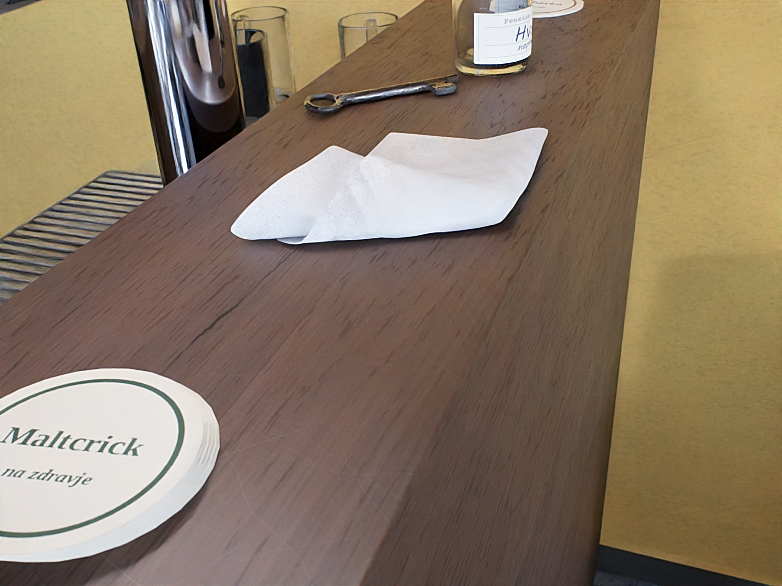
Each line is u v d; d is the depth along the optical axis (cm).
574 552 107.2
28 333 40.4
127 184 101.3
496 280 42.2
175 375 36.9
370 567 27.4
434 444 32.5
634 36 80.8
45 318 41.5
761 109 110.4
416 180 47.2
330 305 41.1
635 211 120.7
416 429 33.0
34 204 169.2
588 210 69.4
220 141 67.1
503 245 45.3
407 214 46.0
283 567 27.5
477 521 44.3
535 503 65.0
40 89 153.4
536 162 52.8
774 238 118.4
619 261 106.9
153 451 30.9
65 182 162.9
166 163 68.3
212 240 47.6
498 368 43.7
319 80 72.0
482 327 38.7
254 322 40.1
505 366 45.4
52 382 34.9
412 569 33.3
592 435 106.9
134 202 96.5
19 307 42.5
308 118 64.0
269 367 37.0
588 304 79.9
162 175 69.8
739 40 107.2
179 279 44.1
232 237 47.8
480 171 50.7
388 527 28.8
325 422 33.6
